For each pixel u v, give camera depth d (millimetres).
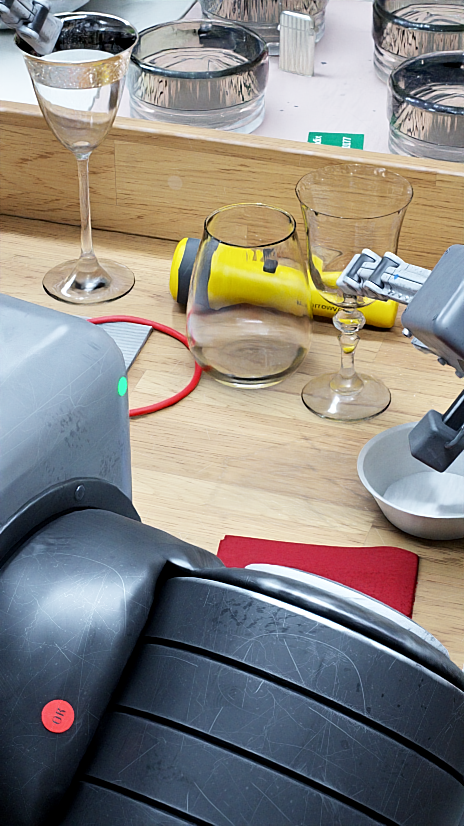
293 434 1333
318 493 1275
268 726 467
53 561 504
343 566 1200
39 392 517
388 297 1149
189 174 1522
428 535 1226
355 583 1187
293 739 466
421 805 478
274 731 467
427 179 1459
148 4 2093
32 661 487
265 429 1338
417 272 1133
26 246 1557
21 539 516
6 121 1548
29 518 514
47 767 484
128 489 566
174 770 469
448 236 1481
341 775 466
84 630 491
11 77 1932
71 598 495
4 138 1558
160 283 1507
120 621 495
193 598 493
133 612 497
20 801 485
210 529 1242
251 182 1509
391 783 472
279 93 1900
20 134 1551
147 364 1408
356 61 1965
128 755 479
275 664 472
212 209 1534
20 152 1561
